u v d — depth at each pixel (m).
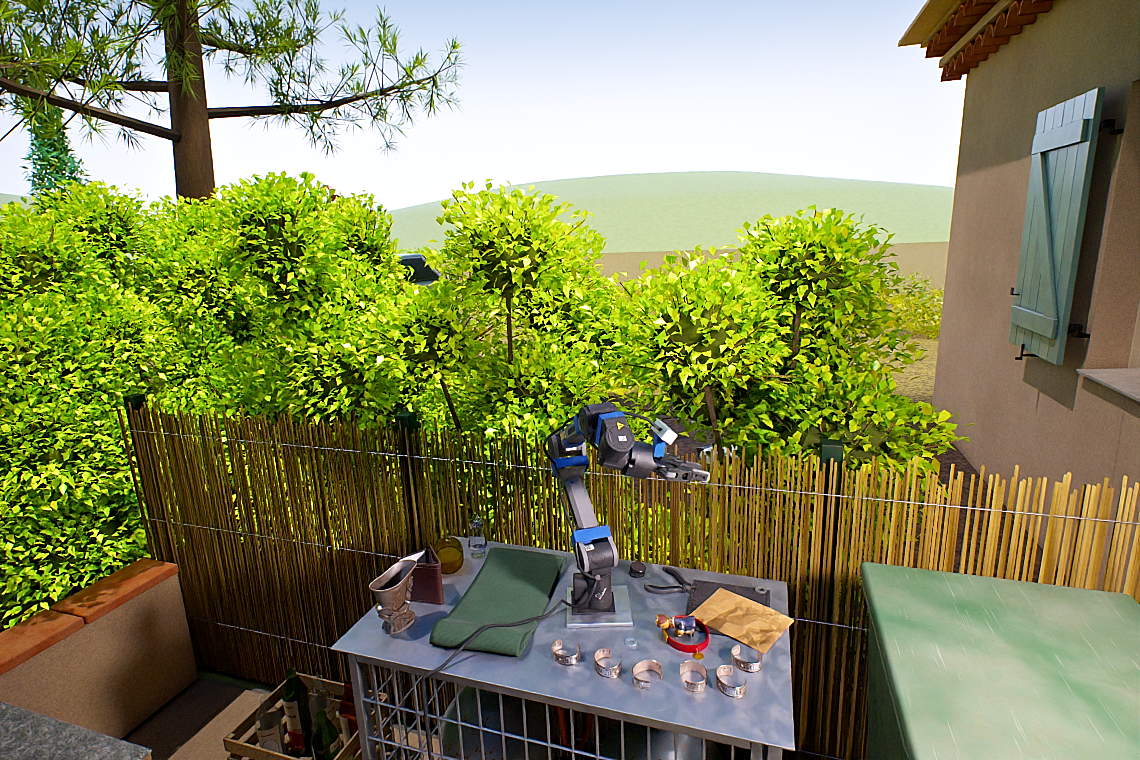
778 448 1.774
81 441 2.353
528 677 1.180
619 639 1.280
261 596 2.158
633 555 1.644
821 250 1.779
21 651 1.754
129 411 2.173
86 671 1.935
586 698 1.121
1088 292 2.665
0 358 2.206
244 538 2.119
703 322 1.677
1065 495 1.289
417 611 1.403
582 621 1.330
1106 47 2.596
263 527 2.077
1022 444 3.280
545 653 1.246
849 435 1.707
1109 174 2.535
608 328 2.438
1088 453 2.614
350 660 1.297
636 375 2.008
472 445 1.733
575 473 1.474
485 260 1.887
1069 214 2.649
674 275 1.734
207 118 4.563
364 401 2.235
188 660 2.283
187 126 4.448
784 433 1.839
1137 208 2.483
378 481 1.866
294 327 2.299
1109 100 2.557
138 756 1.220
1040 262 2.870
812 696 1.591
